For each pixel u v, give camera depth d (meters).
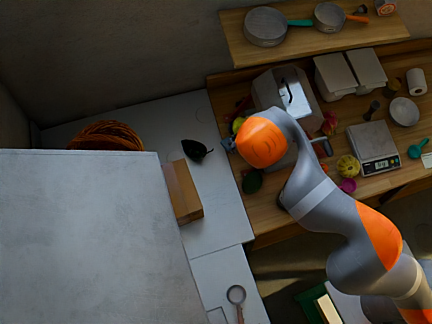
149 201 0.561
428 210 2.787
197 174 1.499
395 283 1.089
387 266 0.985
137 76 1.388
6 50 0.937
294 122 1.017
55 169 0.459
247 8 1.310
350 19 1.385
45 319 0.364
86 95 1.333
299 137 1.020
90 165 0.506
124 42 1.199
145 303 0.480
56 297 0.388
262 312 1.378
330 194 0.987
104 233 0.480
